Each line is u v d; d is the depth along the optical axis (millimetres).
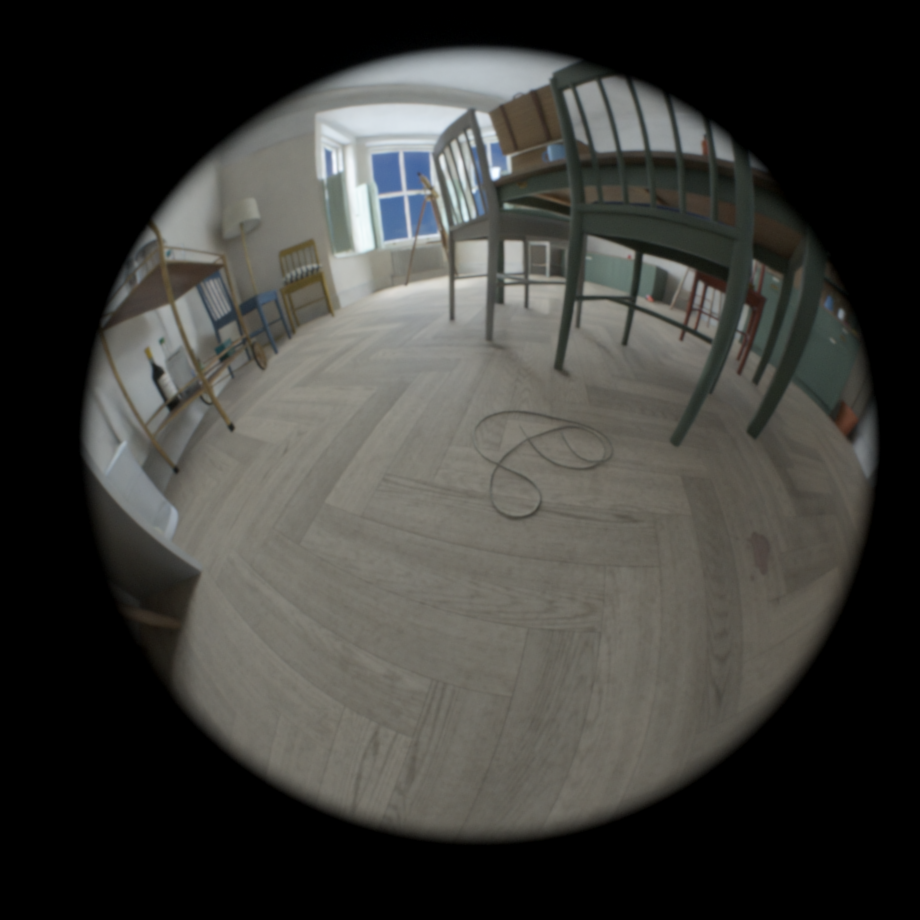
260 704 86
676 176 195
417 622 228
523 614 232
